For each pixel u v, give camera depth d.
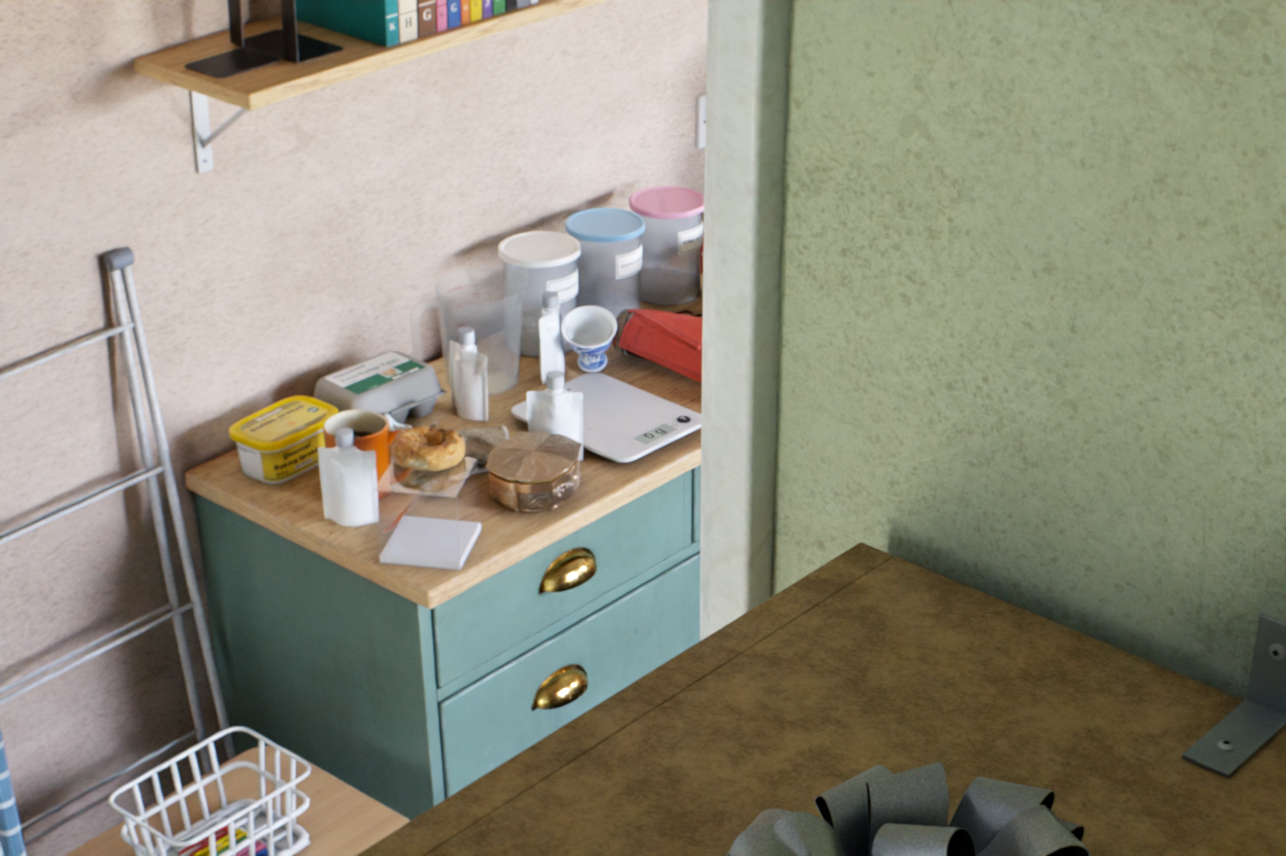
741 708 0.826
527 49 3.044
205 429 2.809
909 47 0.835
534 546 2.705
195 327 2.732
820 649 0.864
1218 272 0.799
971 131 0.835
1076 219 0.825
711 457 0.965
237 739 2.998
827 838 0.677
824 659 0.858
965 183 0.847
